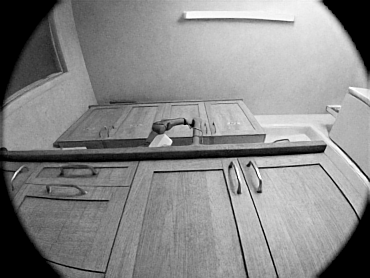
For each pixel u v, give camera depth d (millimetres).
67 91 1546
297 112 2251
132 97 2097
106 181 621
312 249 392
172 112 1717
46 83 1256
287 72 1936
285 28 1656
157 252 418
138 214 506
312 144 701
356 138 1363
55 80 1361
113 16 1576
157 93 2074
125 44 1742
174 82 2000
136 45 1754
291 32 1677
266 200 530
